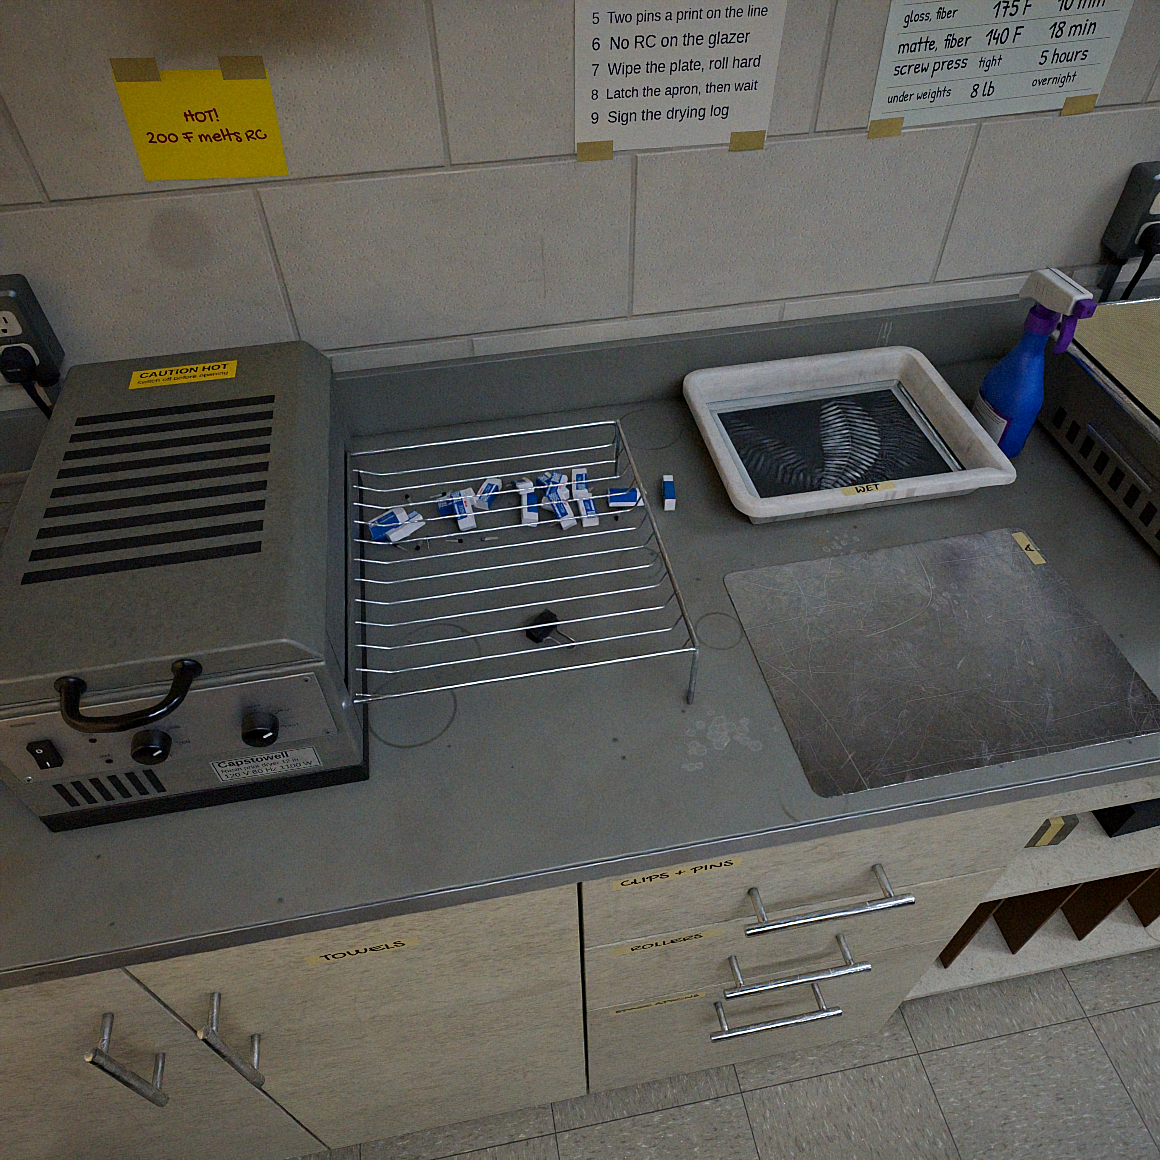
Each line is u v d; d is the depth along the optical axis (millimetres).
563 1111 1400
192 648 626
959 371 1215
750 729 825
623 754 809
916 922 1020
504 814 769
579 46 869
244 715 677
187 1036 863
